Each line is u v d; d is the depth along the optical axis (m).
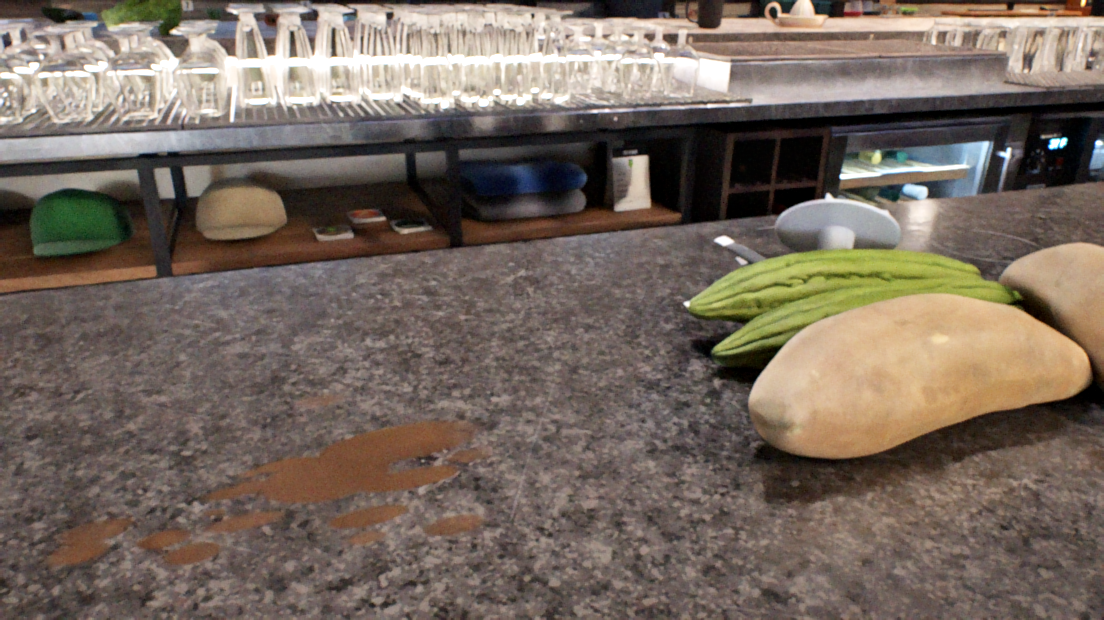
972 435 0.332
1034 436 0.332
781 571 0.254
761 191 1.948
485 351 0.401
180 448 0.316
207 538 0.265
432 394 0.359
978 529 0.275
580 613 0.236
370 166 2.115
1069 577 0.253
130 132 1.377
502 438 0.326
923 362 0.301
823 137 1.906
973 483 0.300
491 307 0.455
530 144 1.681
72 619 0.231
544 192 1.839
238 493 0.288
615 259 0.536
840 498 0.291
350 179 2.109
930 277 0.425
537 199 1.814
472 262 0.526
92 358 0.388
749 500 0.289
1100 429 0.338
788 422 0.276
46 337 0.410
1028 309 0.428
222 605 0.237
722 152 1.837
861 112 1.909
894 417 0.292
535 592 0.244
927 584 0.249
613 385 0.369
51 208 1.550
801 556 0.261
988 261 0.542
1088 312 0.362
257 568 0.252
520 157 2.255
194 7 6.275
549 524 0.275
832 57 1.971
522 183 1.774
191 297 0.463
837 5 6.967
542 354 0.399
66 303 0.452
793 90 1.963
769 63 1.910
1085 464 0.313
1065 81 2.197
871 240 0.498
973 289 0.403
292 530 0.270
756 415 0.288
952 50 2.160
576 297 0.471
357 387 0.364
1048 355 0.323
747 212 2.017
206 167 1.972
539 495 0.290
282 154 1.511
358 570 0.252
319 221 1.790
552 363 0.390
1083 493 0.295
